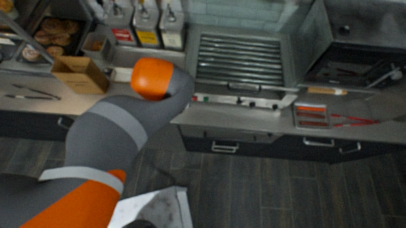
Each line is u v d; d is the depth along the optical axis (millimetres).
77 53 1042
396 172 1939
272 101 958
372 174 1911
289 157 1689
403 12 885
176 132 1179
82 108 962
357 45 772
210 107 1022
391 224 1731
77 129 314
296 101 1055
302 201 1752
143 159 1793
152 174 1745
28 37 759
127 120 348
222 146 1315
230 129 1008
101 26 1196
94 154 287
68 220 227
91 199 253
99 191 265
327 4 864
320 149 1344
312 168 1887
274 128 1001
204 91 958
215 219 1635
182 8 1101
